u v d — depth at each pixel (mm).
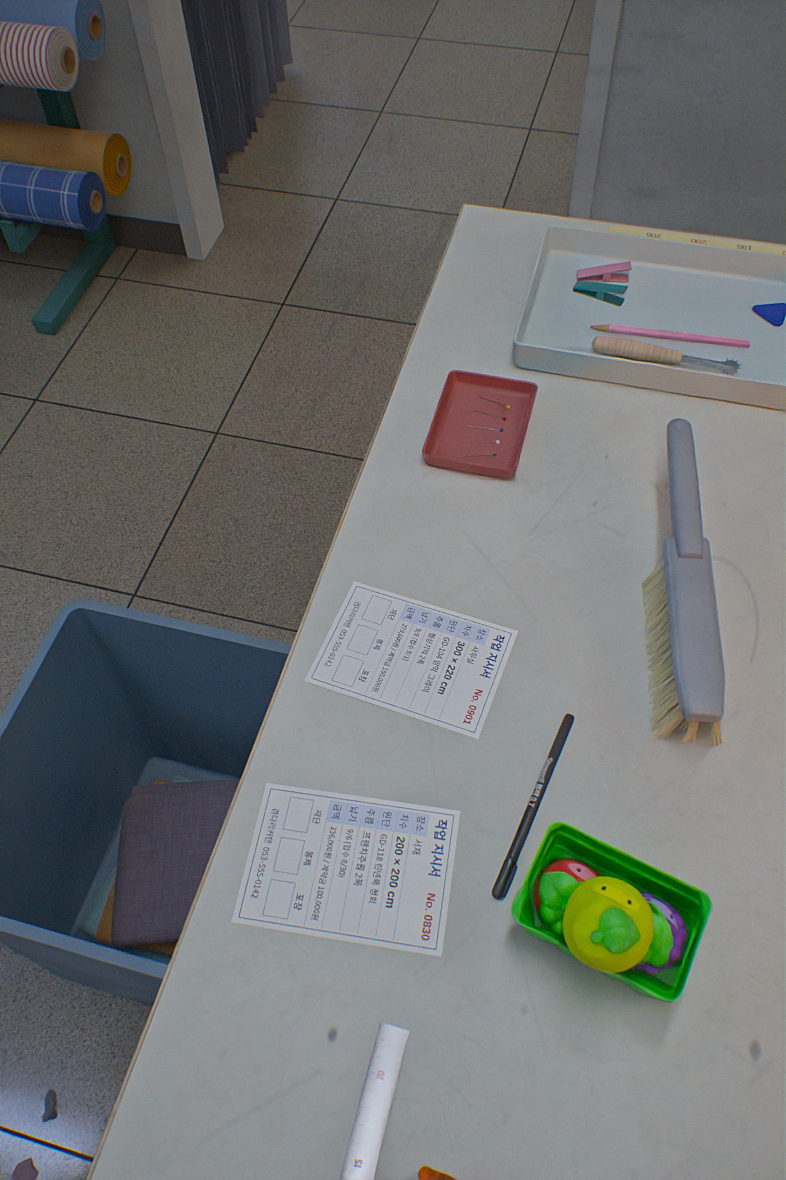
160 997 658
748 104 1840
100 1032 1436
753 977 651
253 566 1920
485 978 657
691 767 739
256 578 1902
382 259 2463
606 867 666
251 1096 621
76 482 2065
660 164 1977
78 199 2067
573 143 2732
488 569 853
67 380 2249
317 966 665
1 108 2302
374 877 699
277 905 690
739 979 650
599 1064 624
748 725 757
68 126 2224
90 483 2062
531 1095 615
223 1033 643
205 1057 635
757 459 914
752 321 1019
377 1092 618
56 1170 1336
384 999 651
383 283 2408
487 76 2957
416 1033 639
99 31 1962
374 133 2799
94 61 2139
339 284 2412
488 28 3128
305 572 1906
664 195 2027
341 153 2746
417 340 1028
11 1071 1410
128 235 2498
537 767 743
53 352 2307
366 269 2442
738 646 798
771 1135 598
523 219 1142
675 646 734
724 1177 586
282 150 2766
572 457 924
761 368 978
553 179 2635
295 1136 607
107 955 1087
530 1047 631
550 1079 620
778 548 854
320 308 2362
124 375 2251
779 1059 622
